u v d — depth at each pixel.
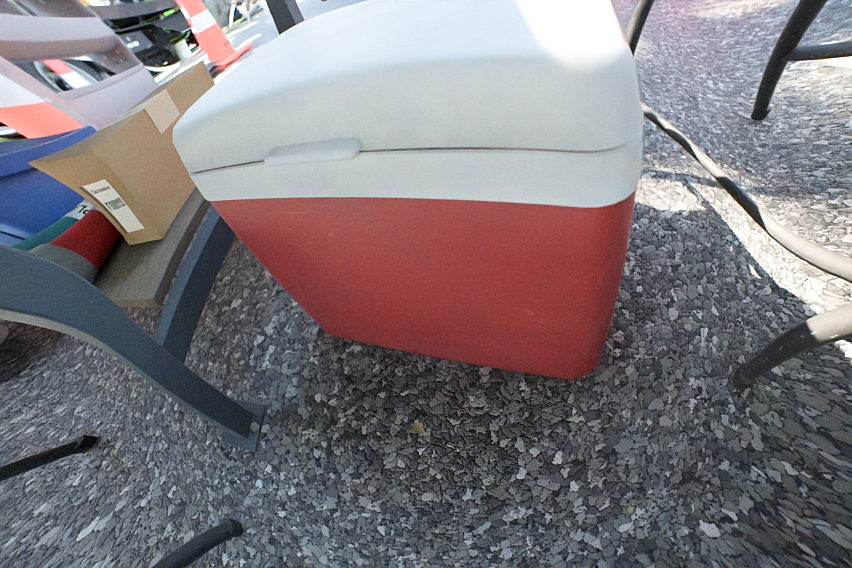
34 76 3.688
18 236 0.538
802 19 0.436
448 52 0.165
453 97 0.174
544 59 0.146
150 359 0.305
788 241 0.265
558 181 0.192
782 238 0.269
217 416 0.392
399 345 0.458
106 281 0.432
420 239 0.273
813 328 0.251
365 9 0.303
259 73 0.250
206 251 0.415
